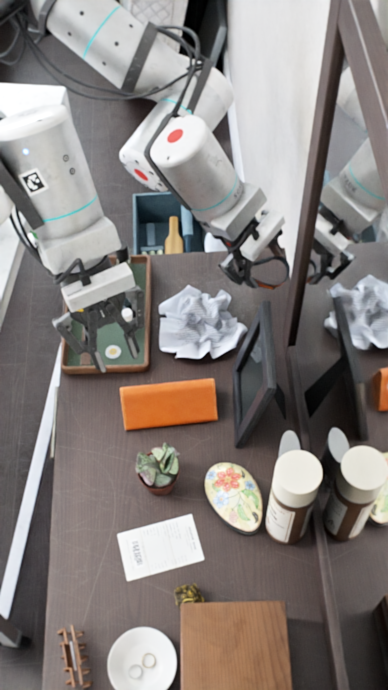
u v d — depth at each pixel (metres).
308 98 1.272
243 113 2.472
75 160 0.896
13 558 1.793
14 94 1.863
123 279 0.932
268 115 1.822
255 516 1.173
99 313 1.026
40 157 0.869
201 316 1.369
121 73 1.186
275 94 1.677
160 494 1.214
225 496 1.188
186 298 1.391
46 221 0.913
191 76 1.129
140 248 1.970
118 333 1.401
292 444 1.142
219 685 0.982
